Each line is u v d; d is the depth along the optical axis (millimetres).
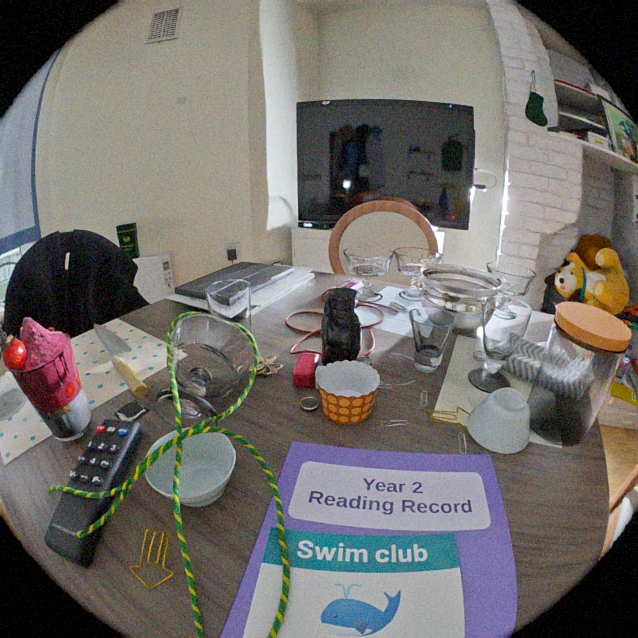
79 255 755
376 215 1130
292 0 1318
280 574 174
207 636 121
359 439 316
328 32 1634
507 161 1327
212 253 1622
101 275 814
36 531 151
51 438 276
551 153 1151
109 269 835
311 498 244
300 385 396
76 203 1271
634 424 1001
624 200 1263
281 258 1939
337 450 296
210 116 1329
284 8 1297
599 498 185
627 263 1334
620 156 901
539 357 408
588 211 1606
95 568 149
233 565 185
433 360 413
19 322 586
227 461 254
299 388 401
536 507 207
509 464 262
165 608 137
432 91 1544
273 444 311
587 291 1257
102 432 274
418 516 220
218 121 1352
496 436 280
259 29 1220
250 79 1312
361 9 1446
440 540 193
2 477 187
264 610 145
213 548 197
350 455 290
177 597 149
